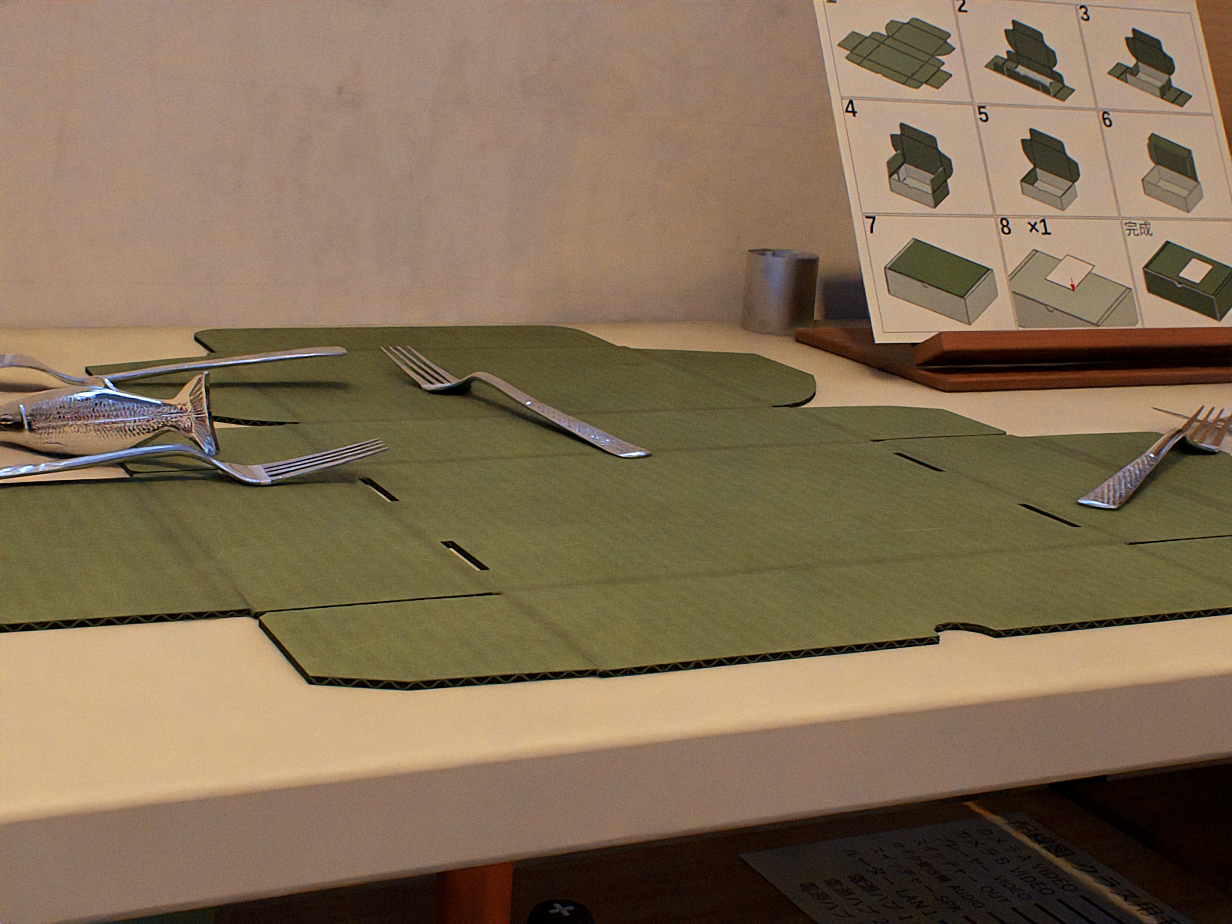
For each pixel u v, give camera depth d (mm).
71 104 1022
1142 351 1092
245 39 1055
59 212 1033
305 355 895
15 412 757
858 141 1058
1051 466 845
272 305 1098
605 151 1167
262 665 535
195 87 1049
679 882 1180
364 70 1088
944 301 1055
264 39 1059
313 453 777
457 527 680
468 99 1120
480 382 949
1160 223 1140
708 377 1005
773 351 1117
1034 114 1119
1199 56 1190
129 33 1027
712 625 588
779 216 1233
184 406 723
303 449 783
